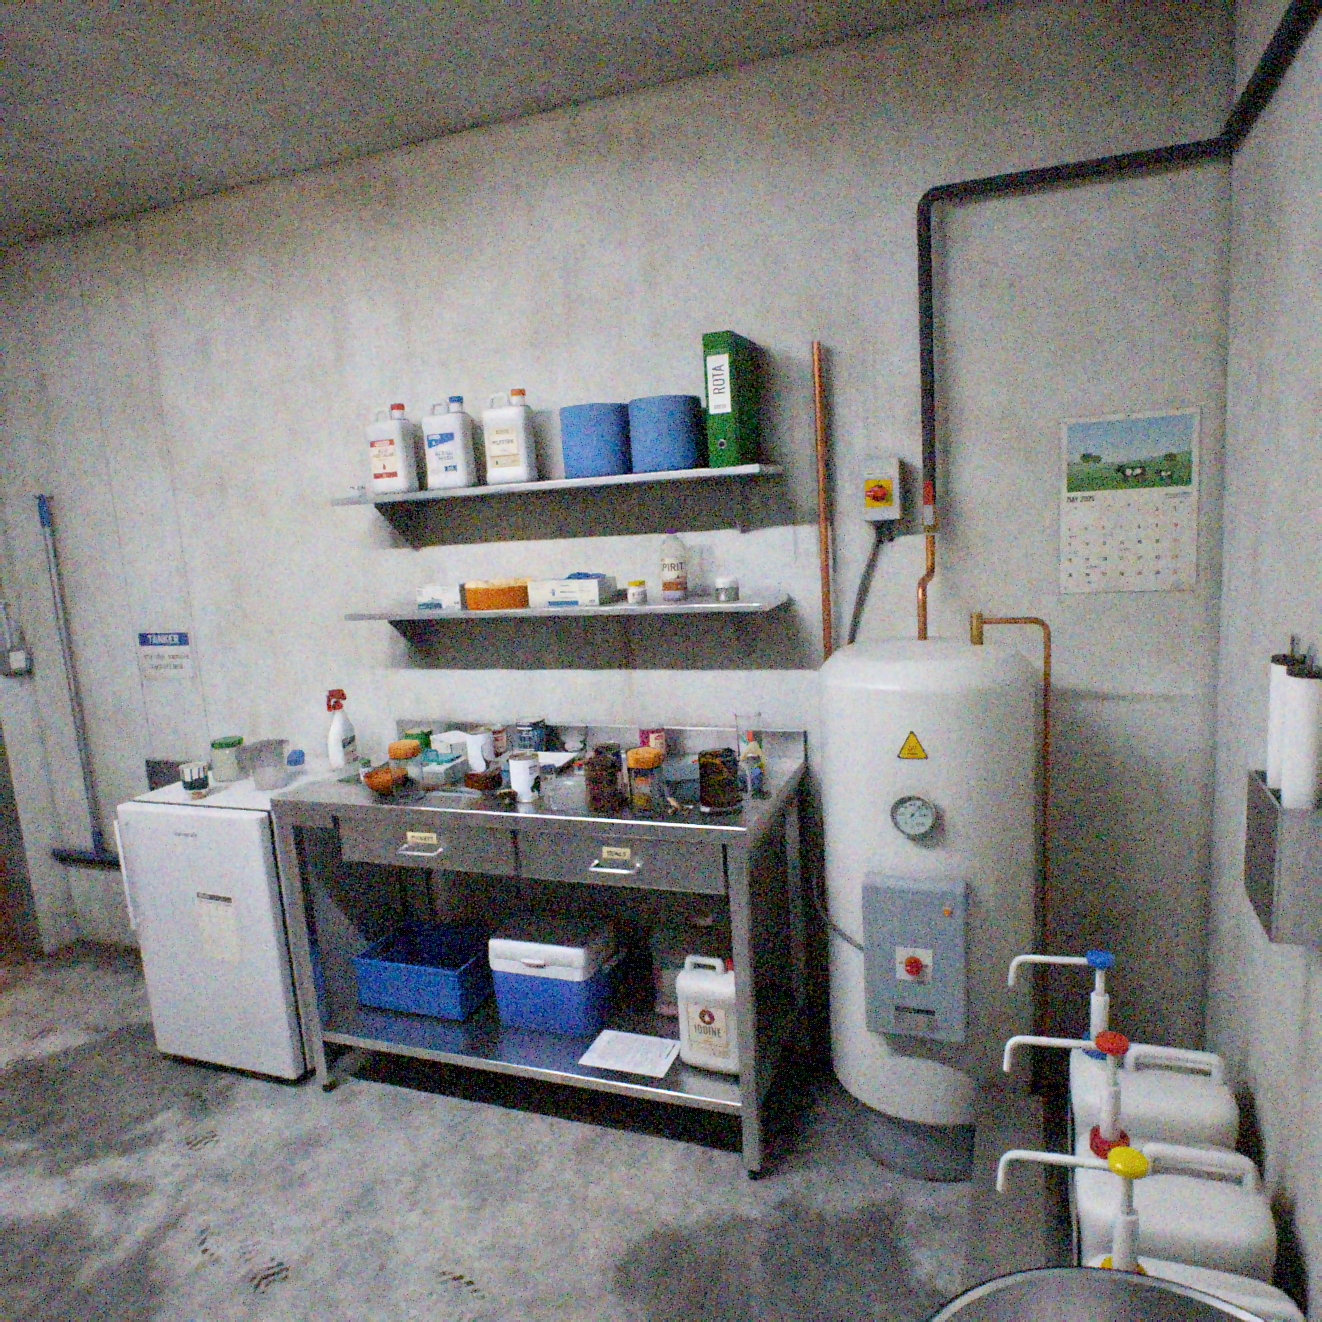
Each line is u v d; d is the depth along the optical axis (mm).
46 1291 2091
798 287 2451
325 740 3289
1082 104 2152
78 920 3946
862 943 2199
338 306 2958
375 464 2826
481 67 2323
